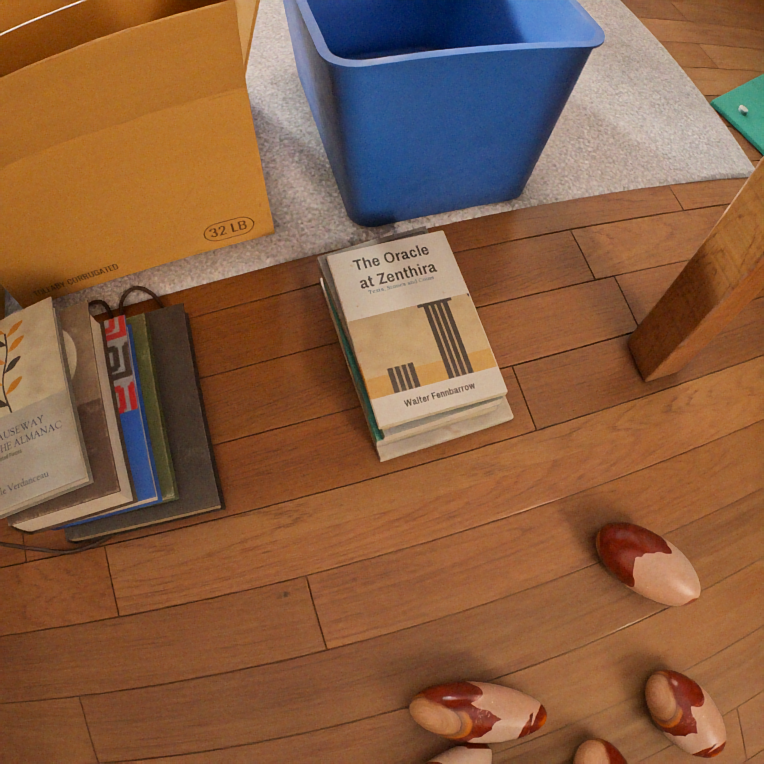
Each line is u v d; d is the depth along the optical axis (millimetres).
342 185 737
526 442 694
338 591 636
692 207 824
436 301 662
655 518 660
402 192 724
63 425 539
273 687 598
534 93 592
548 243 791
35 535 650
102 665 599
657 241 798
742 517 657
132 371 639
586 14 544
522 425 701
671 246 796
